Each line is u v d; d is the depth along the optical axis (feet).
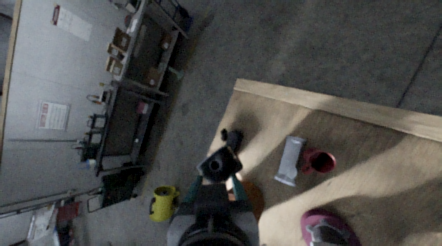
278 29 4.298
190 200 0.469
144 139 9.529
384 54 2.686
